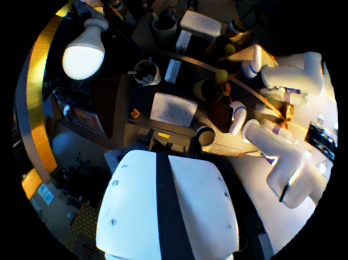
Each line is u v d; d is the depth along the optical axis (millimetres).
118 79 318
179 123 342
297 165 117
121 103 365
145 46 250
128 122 397
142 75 293
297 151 127
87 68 58
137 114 369
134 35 173
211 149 748
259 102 361
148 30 146
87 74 65
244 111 304
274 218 185
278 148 202
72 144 1506
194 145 148
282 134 249
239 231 1127
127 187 52
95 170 1550
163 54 306
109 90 287
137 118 388
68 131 1389
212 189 63
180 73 331
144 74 310
